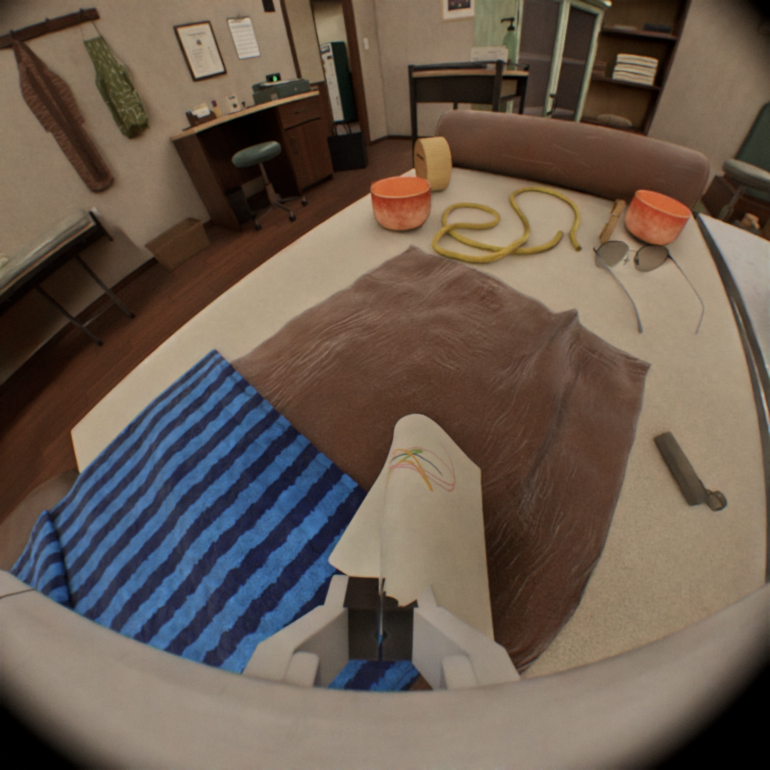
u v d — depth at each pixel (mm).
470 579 83
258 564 162
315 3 3393
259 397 256
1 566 157
